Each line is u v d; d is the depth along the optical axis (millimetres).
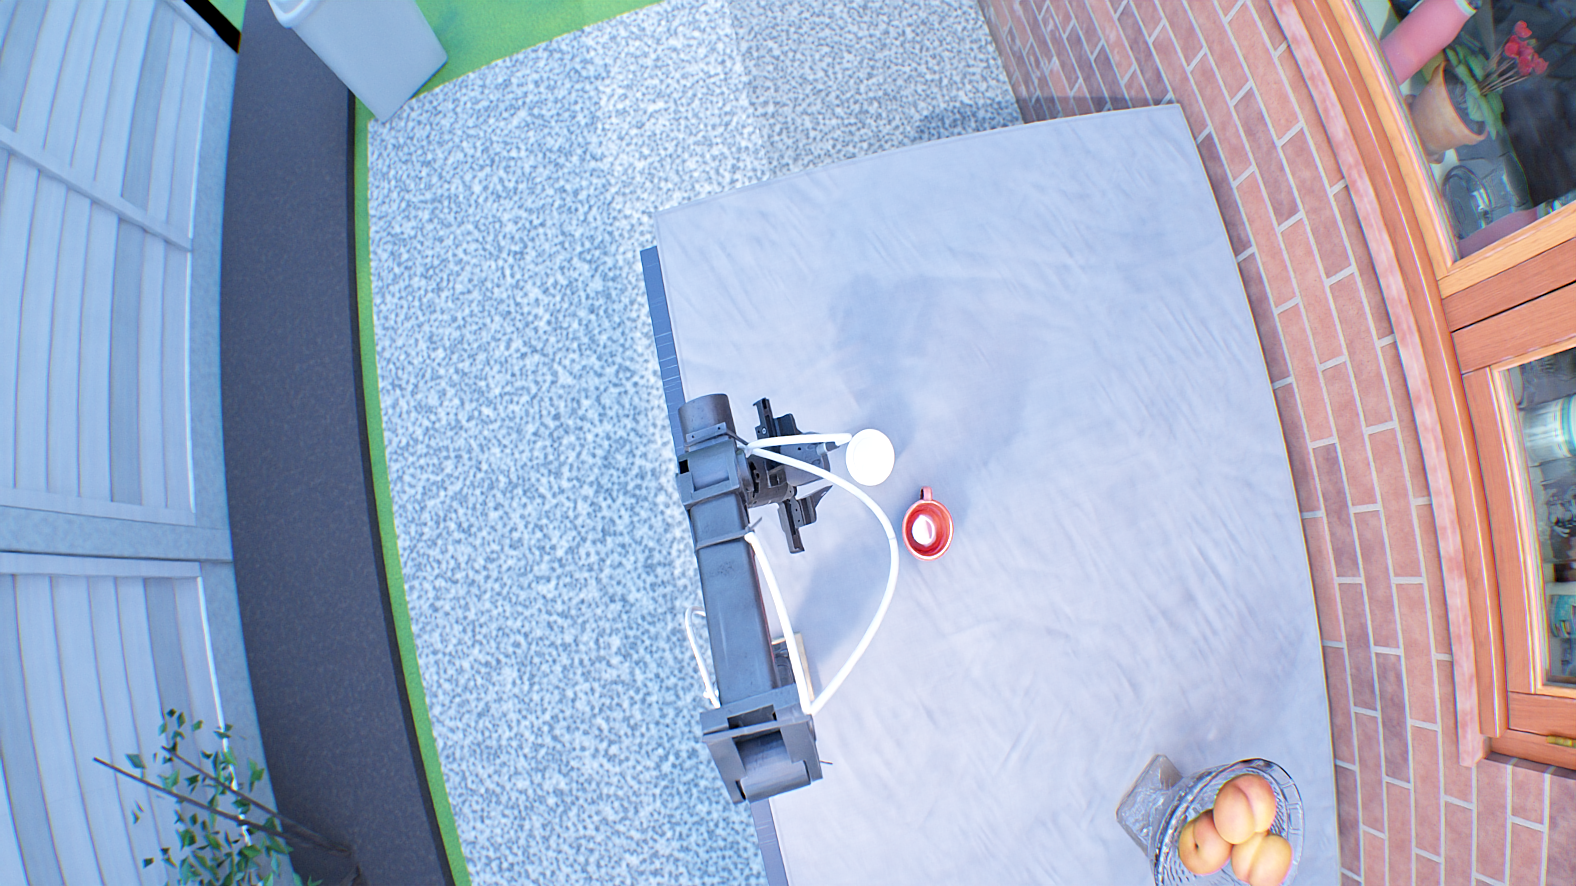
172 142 1632
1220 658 963
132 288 1442
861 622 980
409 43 1750
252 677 1667
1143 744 951
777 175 1864
